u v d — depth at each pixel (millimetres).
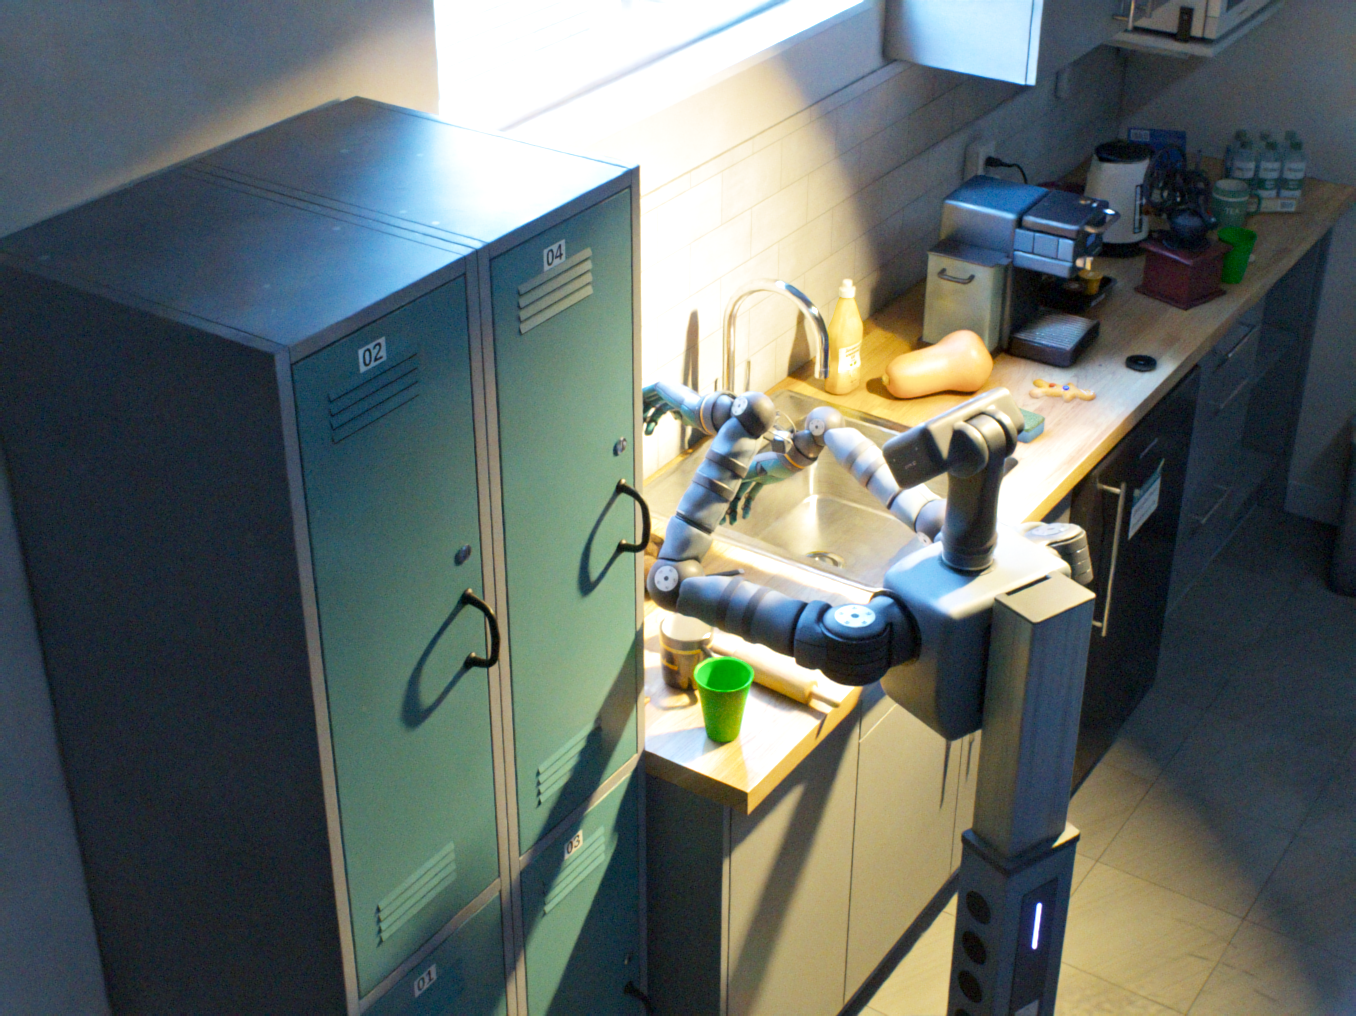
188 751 2277
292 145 2388
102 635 2276
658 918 2945
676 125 3248
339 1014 2333
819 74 3609
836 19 3563
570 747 2582
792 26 3485
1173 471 4055
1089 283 4131
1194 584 4862
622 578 2578
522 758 2493
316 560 2032
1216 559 4964
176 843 2380
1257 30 4690
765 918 3002
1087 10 3755
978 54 3679
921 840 3505
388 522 2117
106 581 2223
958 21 3673
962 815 3659
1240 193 4431
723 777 2748
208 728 2232
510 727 2447
